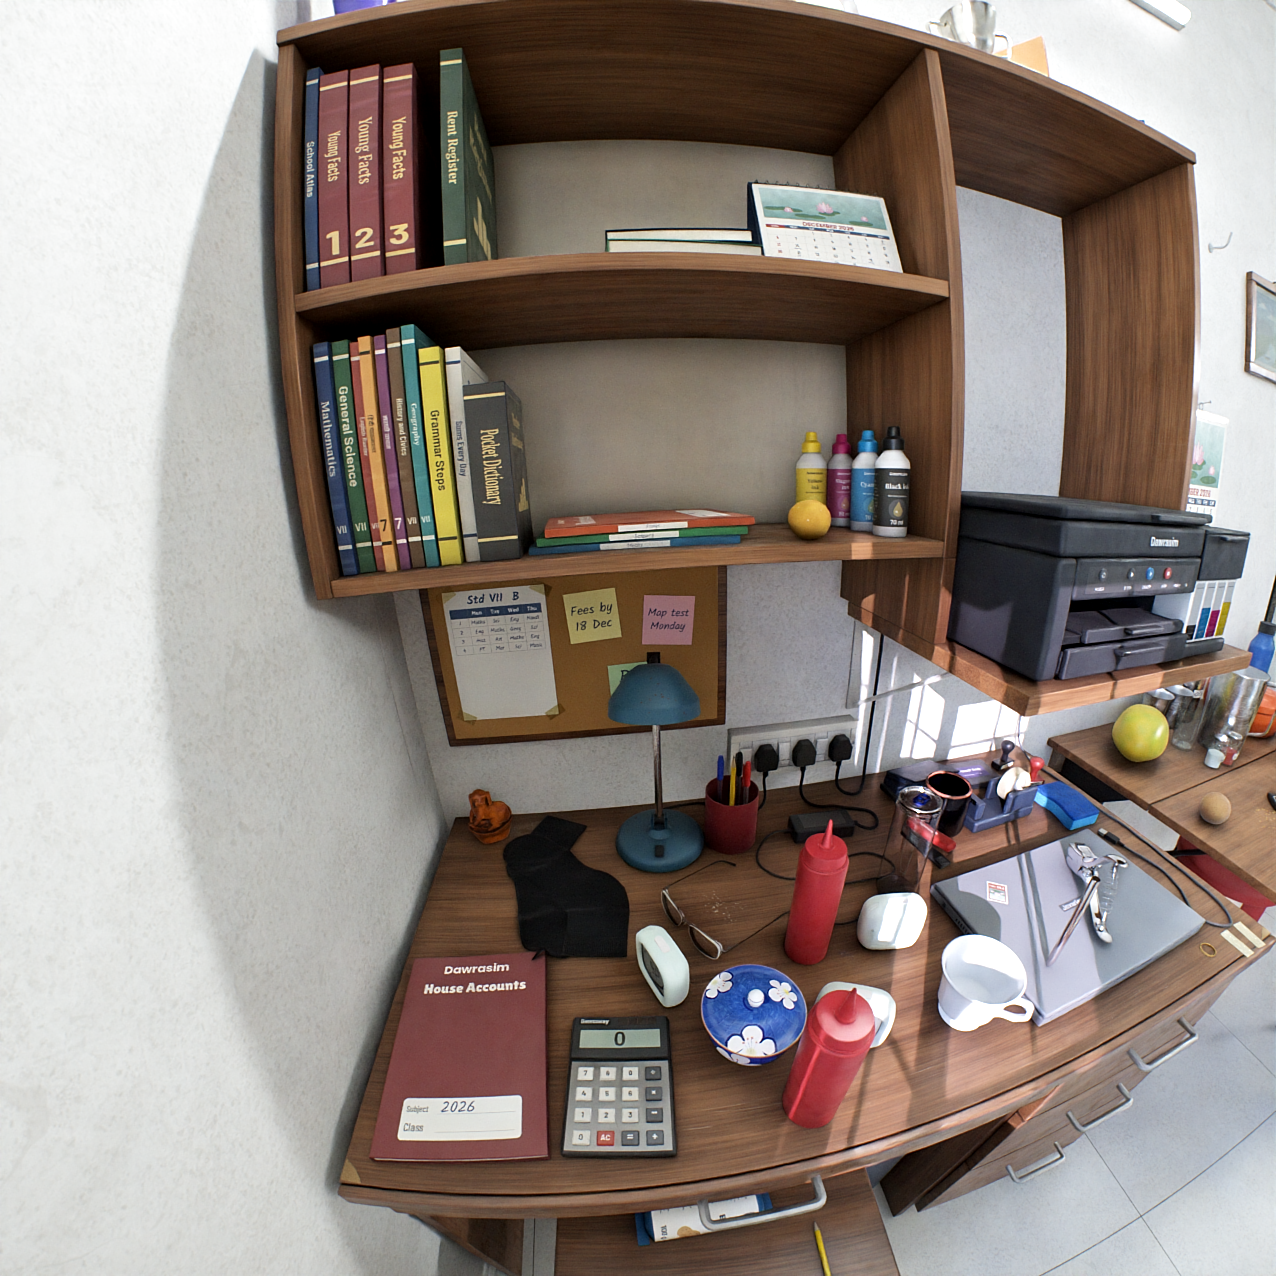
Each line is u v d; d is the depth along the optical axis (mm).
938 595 497
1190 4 351
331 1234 258
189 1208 158
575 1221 418
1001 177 485
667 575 693
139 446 236
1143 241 429
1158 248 412
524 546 495
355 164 323
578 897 629
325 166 319
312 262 352
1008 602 415
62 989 146
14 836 143
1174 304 419
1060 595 356
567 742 782
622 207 529
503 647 706
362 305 373
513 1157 309
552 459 634
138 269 209
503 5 268
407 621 696
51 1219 89
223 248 284
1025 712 378
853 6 348
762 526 644
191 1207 160
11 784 147
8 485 150
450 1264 414
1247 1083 536
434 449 424
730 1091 371
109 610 218
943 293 390
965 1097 321
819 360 615
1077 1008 367
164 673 261
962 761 854
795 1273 340
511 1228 568
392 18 259
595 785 813
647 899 625
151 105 174
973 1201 567
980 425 665
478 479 437
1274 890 396
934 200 368
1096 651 373
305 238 343
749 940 546
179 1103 188
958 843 651
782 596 732
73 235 156
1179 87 433
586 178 511
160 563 261
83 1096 134
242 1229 184
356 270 360
